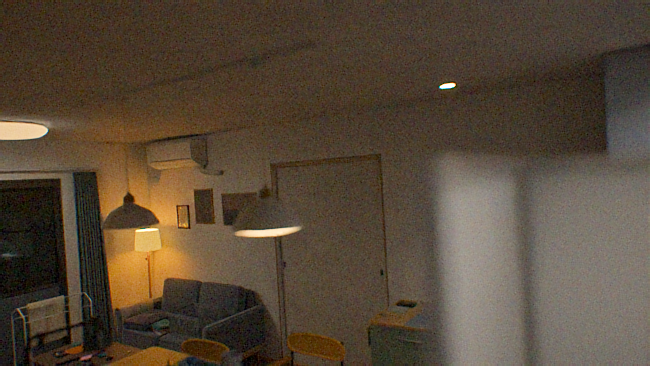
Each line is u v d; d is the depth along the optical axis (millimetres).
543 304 988
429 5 1478
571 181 945
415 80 2667
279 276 4429
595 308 931
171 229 5320
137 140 5069
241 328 4192
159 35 1616
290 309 4415
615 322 911
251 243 4600
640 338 888
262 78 2384
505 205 884
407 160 3593
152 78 2244
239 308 4358
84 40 1623
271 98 2975
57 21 1429
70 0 1279
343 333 4041
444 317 527
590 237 930
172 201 5285
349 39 1794
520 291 971
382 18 1575
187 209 5108
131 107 3005
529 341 994
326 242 4098
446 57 2169
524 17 1653
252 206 1932
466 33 1806
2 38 1553
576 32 1881
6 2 1267
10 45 1630
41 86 2275
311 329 4280
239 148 4631
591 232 928
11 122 3214
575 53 2239
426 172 531
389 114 3662
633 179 882
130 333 4482
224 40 1715
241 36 1680
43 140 4522
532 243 995
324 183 4079
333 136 3977
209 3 1357
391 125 3657
